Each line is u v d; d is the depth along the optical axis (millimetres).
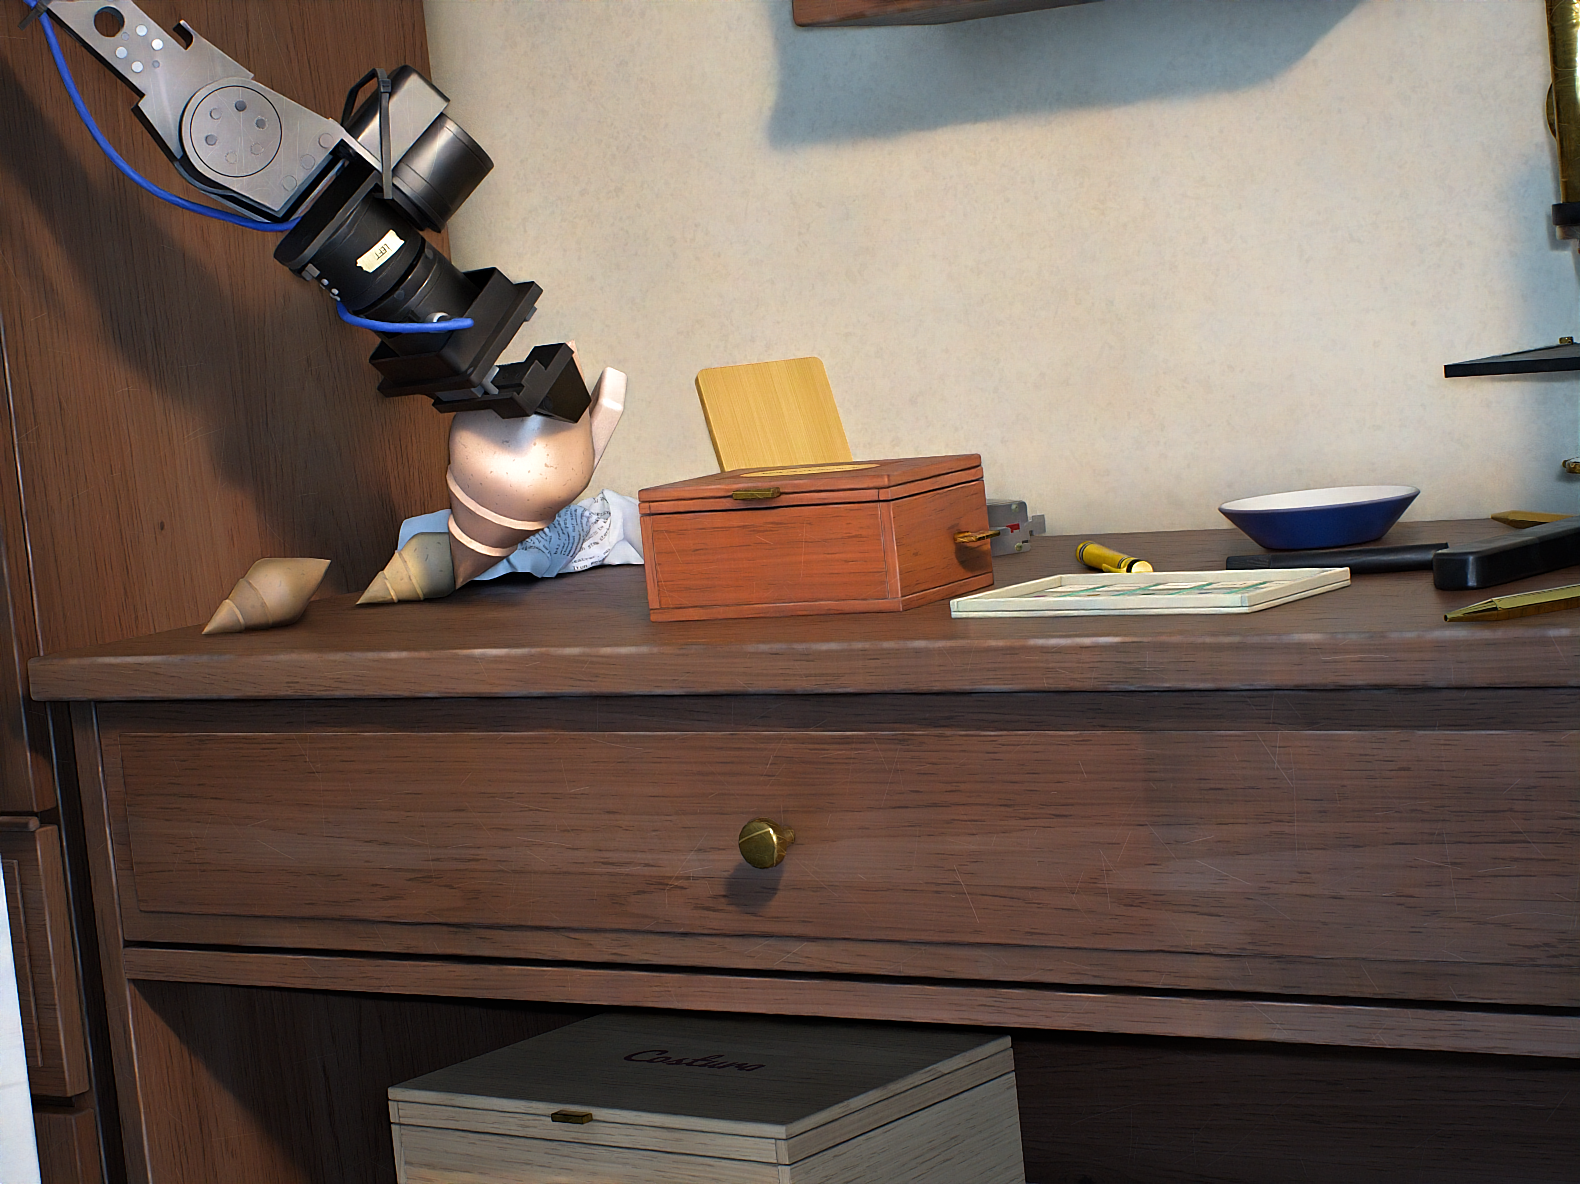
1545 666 1500
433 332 1958
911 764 1715
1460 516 2021
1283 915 1608
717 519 1860
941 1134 2026
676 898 1810
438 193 1947
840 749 1738
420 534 2142
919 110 2192
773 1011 1787
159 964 2039
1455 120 1990
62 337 2123
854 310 2240
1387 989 1586
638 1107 1993
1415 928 1571
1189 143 2088
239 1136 2127
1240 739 1609
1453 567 1661
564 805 1844
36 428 2105
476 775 1876
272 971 1987
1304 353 2063
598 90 2332
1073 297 2147
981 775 1692
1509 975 1551
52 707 2110
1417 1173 2069
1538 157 1964
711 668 1755
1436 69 1992
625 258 2339
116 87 2163
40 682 2034
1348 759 1579
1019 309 2170
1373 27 2010
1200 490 2115
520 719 1857
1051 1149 2215
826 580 1833
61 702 2116
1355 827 1581
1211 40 2070
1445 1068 2050
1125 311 2128
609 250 2345
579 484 2012
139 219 2176
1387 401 2037
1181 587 1756
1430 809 1559
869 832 1734
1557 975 1538
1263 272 2071
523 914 1870
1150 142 2102
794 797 1758
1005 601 1741
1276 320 2071
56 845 2114
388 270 1943
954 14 2082
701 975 1812
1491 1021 1559
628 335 2346
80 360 2134
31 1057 2127
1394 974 1583
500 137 2385
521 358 2401
